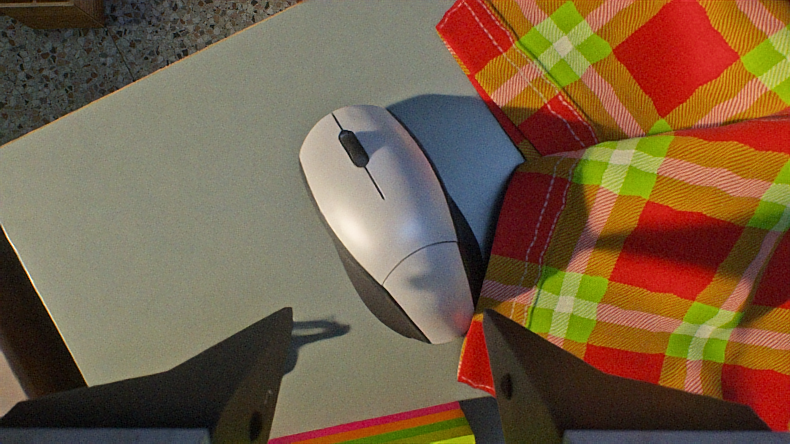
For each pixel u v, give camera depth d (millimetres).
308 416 181
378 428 173
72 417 77
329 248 181
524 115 181
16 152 174
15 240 174
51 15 862
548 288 178
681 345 185
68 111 924
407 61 181
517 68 181
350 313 181
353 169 151
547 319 178
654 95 183
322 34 179
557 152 181
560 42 181
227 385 86
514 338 111
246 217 179
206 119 177
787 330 186
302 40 179
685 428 77
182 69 177
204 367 94
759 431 76
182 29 934
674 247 168
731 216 160
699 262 168
